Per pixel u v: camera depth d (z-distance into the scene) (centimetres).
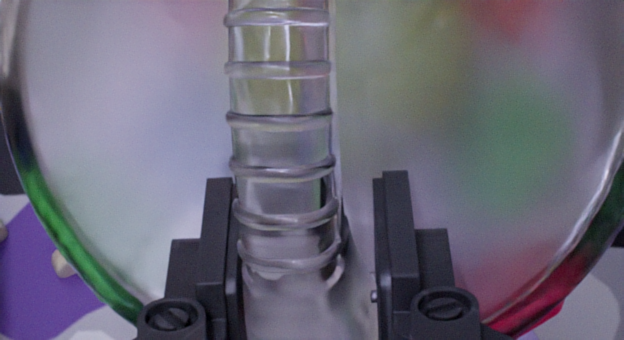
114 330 64.7
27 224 66.8
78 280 65.7
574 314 65.9
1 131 68.9
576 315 65.9
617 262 67.1
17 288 65.4
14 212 67.0
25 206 67.2
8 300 65.1
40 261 66.0
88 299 65.3
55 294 65.3
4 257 66.0
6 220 66.8
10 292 65.3
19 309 64.9
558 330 65.5
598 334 65.5
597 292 66.4
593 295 66.3
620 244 67.5
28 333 64.4
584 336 65.4
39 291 65.4
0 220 65.6
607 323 65.8
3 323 64.6
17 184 67.7
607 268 67.0
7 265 65.8
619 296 66.4
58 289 65.4
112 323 64.8
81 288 65.5
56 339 64.4
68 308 65.1
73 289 65.5
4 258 66.0
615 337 65.5
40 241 66.4
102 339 64.5
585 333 65.5
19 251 66.2
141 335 26.2
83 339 64.4
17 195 67.4
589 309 66.0
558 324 65.6
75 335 64.5
